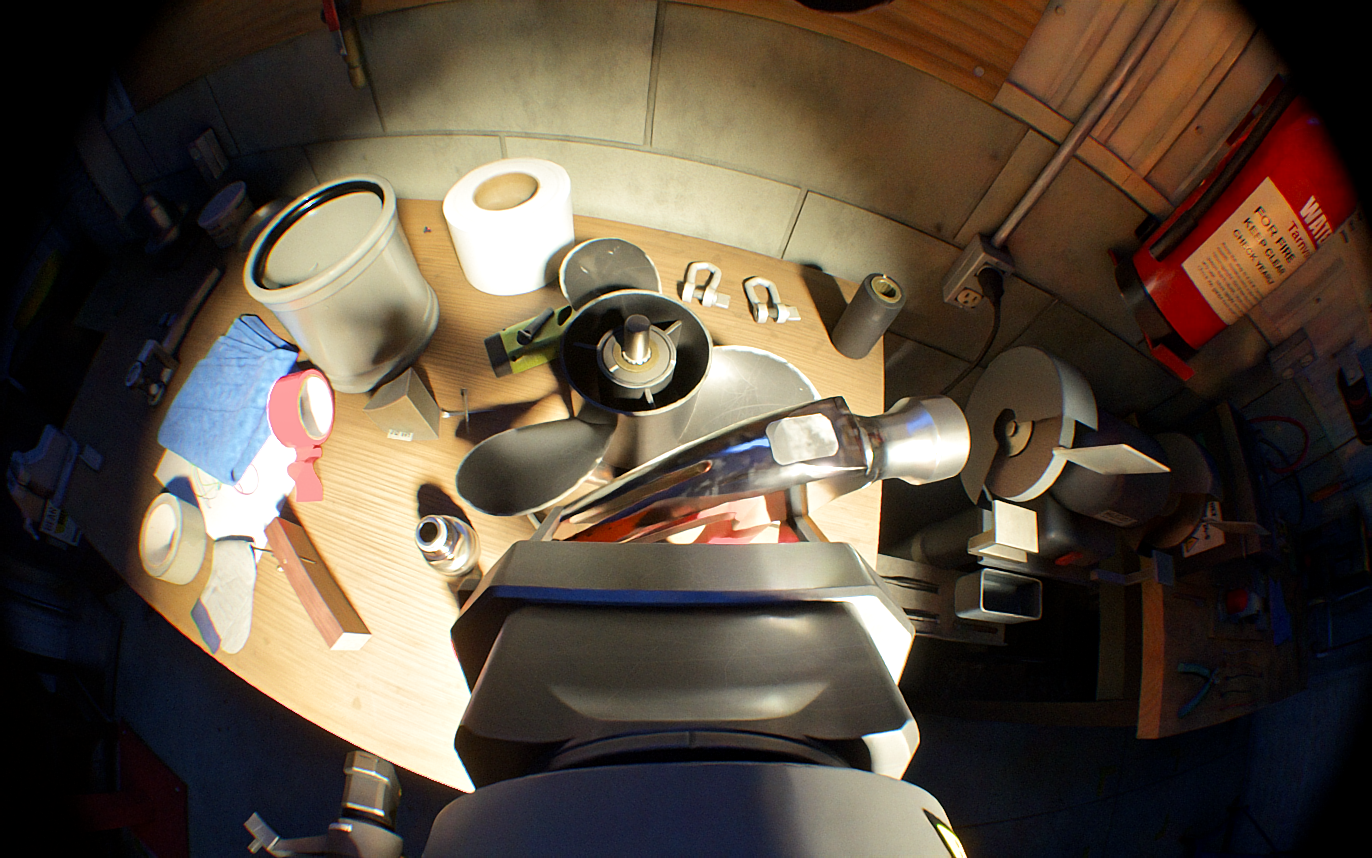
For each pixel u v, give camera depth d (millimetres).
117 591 882
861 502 497
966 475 502
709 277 582
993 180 425
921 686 1305
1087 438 408
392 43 342
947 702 1061
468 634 104
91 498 313
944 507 1285
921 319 671
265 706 959
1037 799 1183
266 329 459
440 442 453
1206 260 259
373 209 398
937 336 694
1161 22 140
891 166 454
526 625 92
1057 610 1106
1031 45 260
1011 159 387
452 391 476
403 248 396
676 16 335
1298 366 329
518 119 469
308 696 335
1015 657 1018
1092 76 254
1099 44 216
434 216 570
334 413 444
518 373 495
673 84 414
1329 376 316
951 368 754
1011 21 234
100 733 556
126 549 316
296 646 350
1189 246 274
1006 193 430
